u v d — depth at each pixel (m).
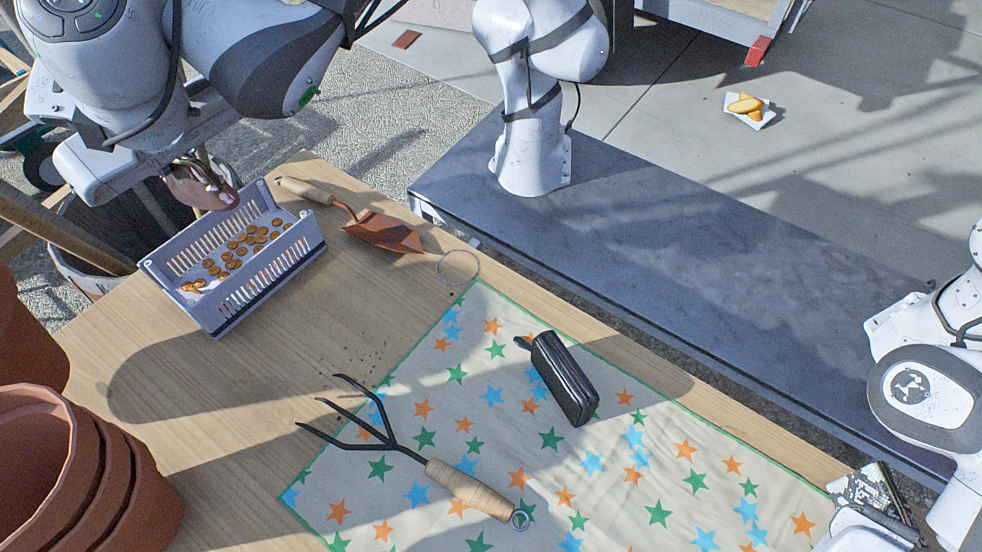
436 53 2.478
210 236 0.790
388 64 2.427
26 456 0.491
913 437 0.446
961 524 0.396
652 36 2.568
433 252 0.834
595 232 1.059
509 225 1.070
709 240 1.047
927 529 0.596
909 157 2.064
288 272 0.791
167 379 0.707
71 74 0.367
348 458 0.645
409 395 0.692
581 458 0.645
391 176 1.996
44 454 0.503
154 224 1.347
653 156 2.060
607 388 0.699
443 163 1.176
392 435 0.648
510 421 0.672
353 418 0.639
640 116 2.205
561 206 1.100
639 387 0.699
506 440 0.658
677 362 1.543
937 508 0.423
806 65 2.431
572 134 1.234
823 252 1.030
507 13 0.848
